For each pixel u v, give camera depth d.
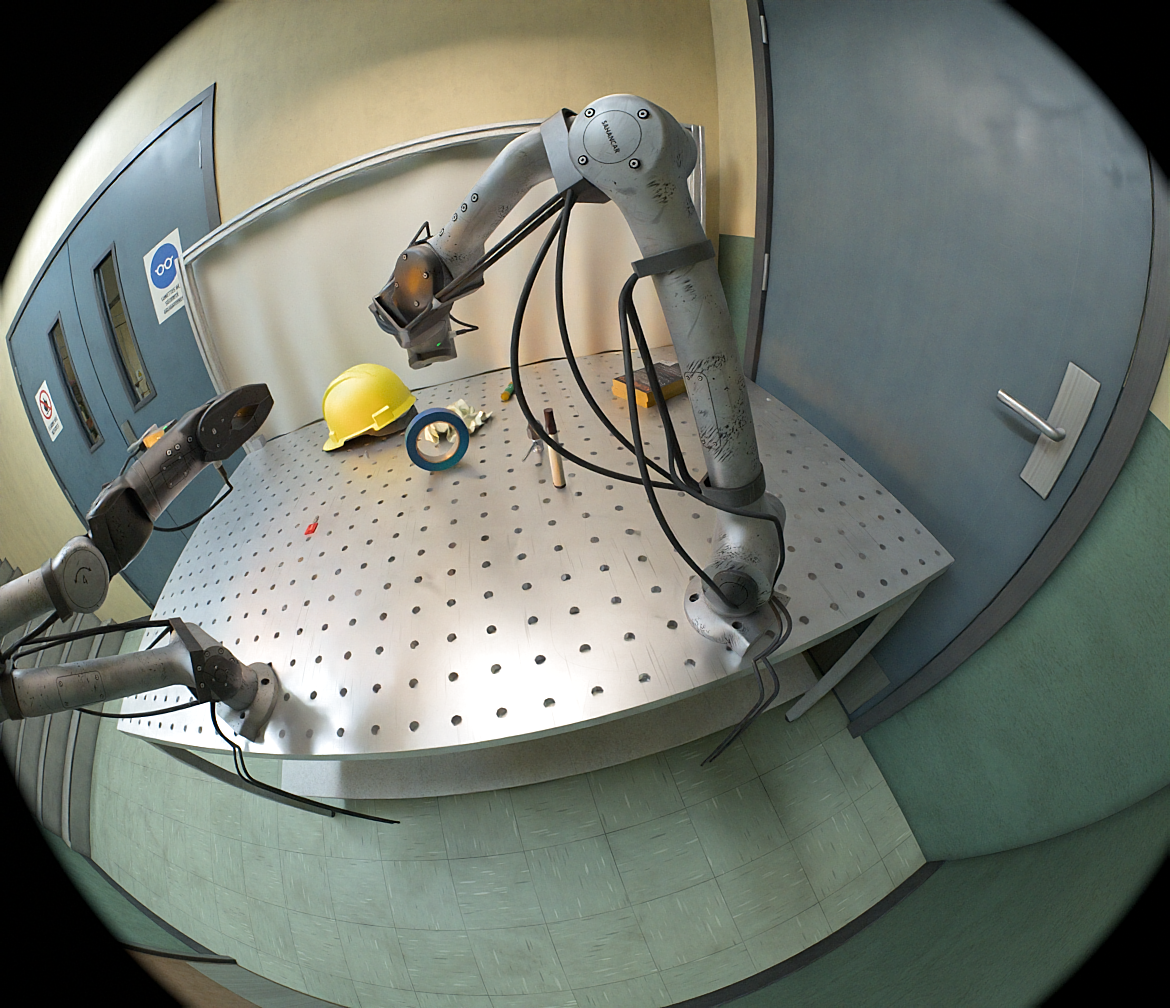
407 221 0.679
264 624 0.402
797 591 0.429
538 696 0.353
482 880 0.652
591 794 0.859
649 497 0.255
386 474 0.667
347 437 0.731
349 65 0.288
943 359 0.473
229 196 0.396
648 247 0.197
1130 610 0.159
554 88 0.560
